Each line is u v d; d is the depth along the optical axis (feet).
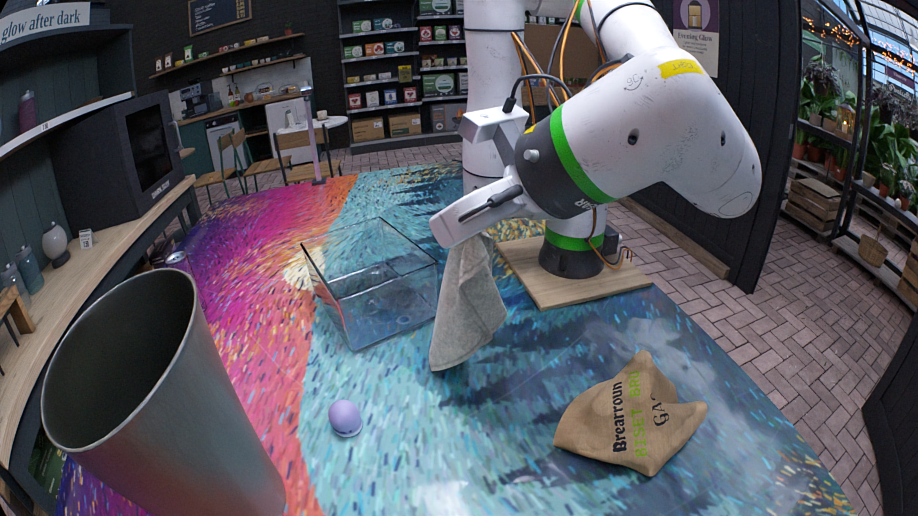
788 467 1.197
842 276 6.326
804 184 8.043
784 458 1.251
